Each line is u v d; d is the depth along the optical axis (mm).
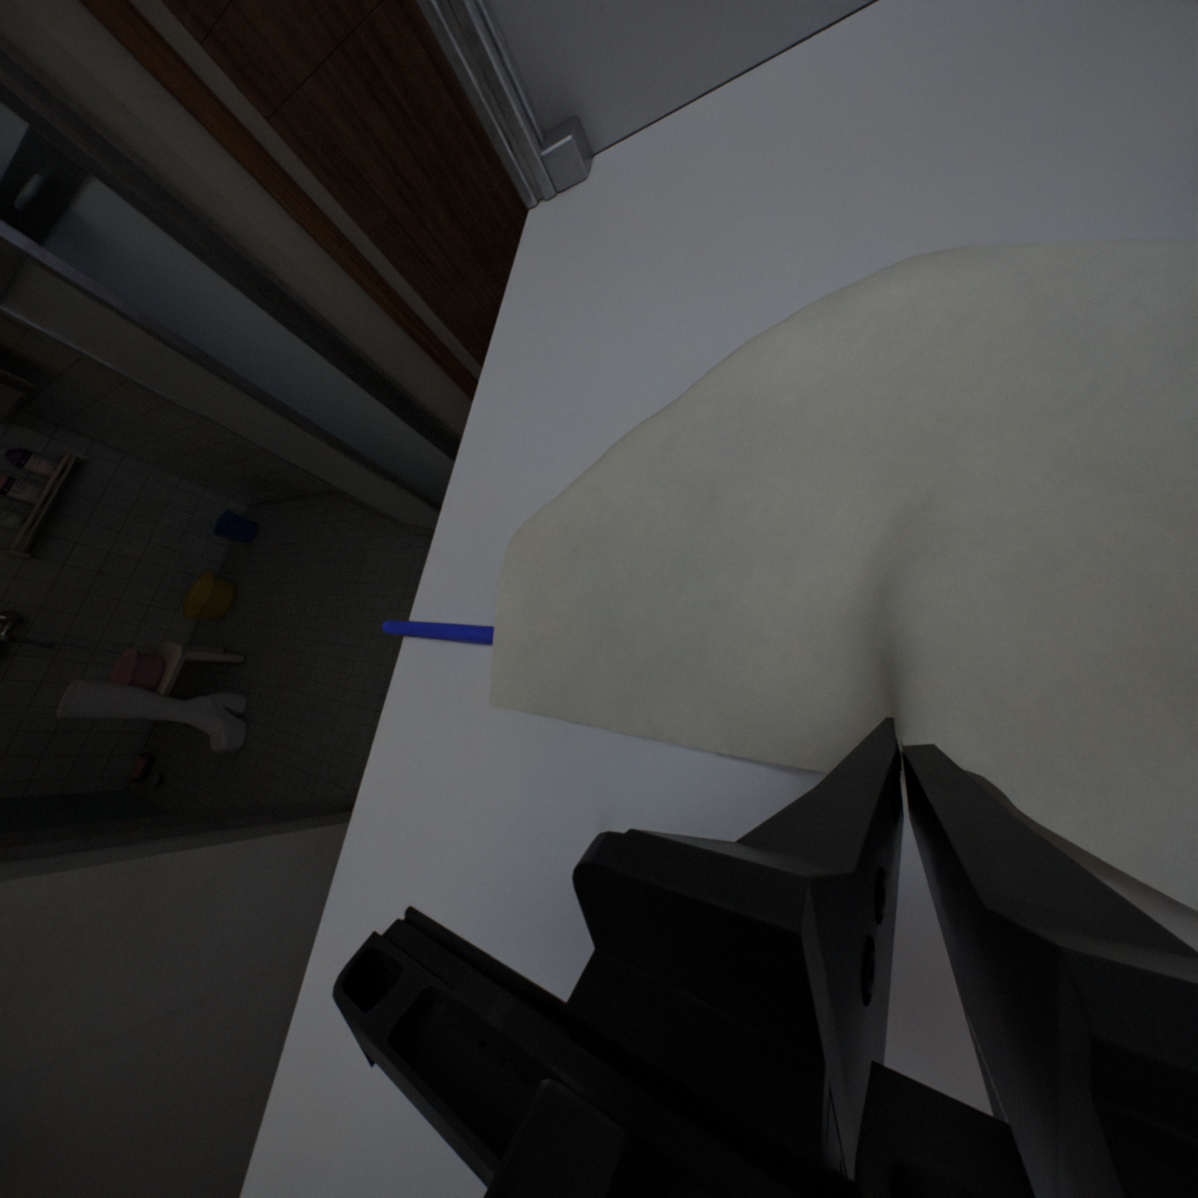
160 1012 590
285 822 773
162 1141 596
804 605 146
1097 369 115
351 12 482
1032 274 125
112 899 547
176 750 1849
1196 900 76
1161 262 113
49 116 542
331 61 524
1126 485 105
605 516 175
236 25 508
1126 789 81
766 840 64
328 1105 176
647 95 291
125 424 1650
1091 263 120
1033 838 57
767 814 139
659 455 168
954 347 132
